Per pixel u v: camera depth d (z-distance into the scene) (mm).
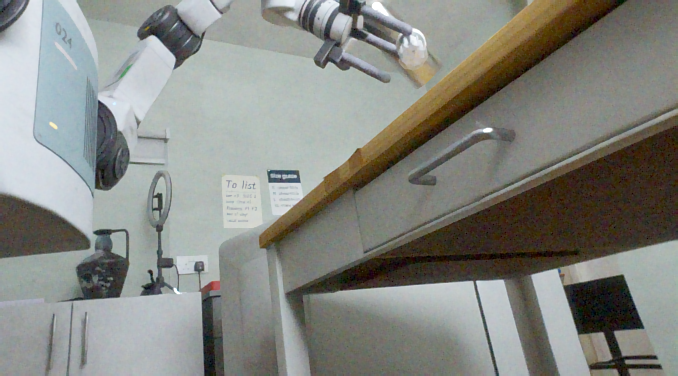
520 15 390
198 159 2473
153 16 1021
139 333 1686
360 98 3157
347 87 3141
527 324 1132
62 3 572
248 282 1285
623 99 333
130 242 2173
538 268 1131
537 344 1108
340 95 3087
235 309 1314
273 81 2883
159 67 957
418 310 1410
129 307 1703
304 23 820
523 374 1827
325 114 2970
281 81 2911
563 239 714
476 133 405
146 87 918
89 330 1623
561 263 1078
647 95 319
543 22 370
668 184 475
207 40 2778
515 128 414
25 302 1653
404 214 552
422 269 816
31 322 1561
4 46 463
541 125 391
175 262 2228
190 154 2464
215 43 2796
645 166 404
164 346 1706
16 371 1503
